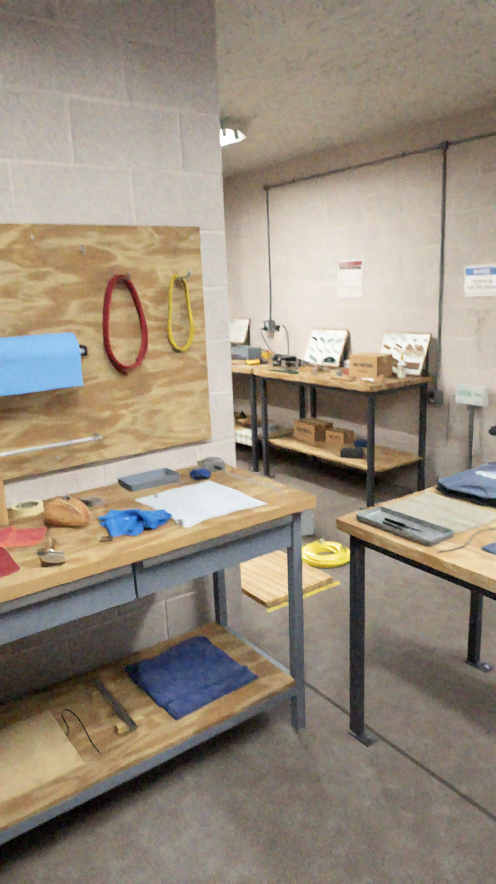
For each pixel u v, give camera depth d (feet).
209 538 6.136
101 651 7.959
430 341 14.872
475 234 13.442
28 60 6.299
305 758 7.141
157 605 8.331
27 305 6.614
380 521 6.757
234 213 20.166
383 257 15.576
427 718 7.703
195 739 6.626
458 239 13.796
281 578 11.335
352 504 15.185
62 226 6.681
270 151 16.434
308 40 8.956
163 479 7.442
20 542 5.895
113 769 6.112
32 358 6.263
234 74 10.281
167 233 7.394
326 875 5.710
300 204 17.637
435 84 11.255
